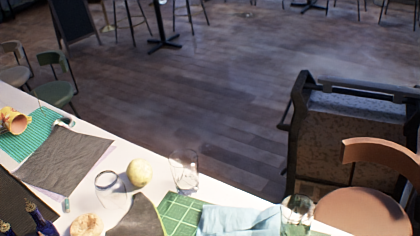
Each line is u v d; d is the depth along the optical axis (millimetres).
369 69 3354
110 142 1188
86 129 1277
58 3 4406
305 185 1905
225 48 4151
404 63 3362
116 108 3400
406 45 3678
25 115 1307
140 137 2971
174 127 3021
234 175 2462
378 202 1181
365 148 1160
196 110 3183
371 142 1139
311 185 1884
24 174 1103
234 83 3472
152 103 3381
